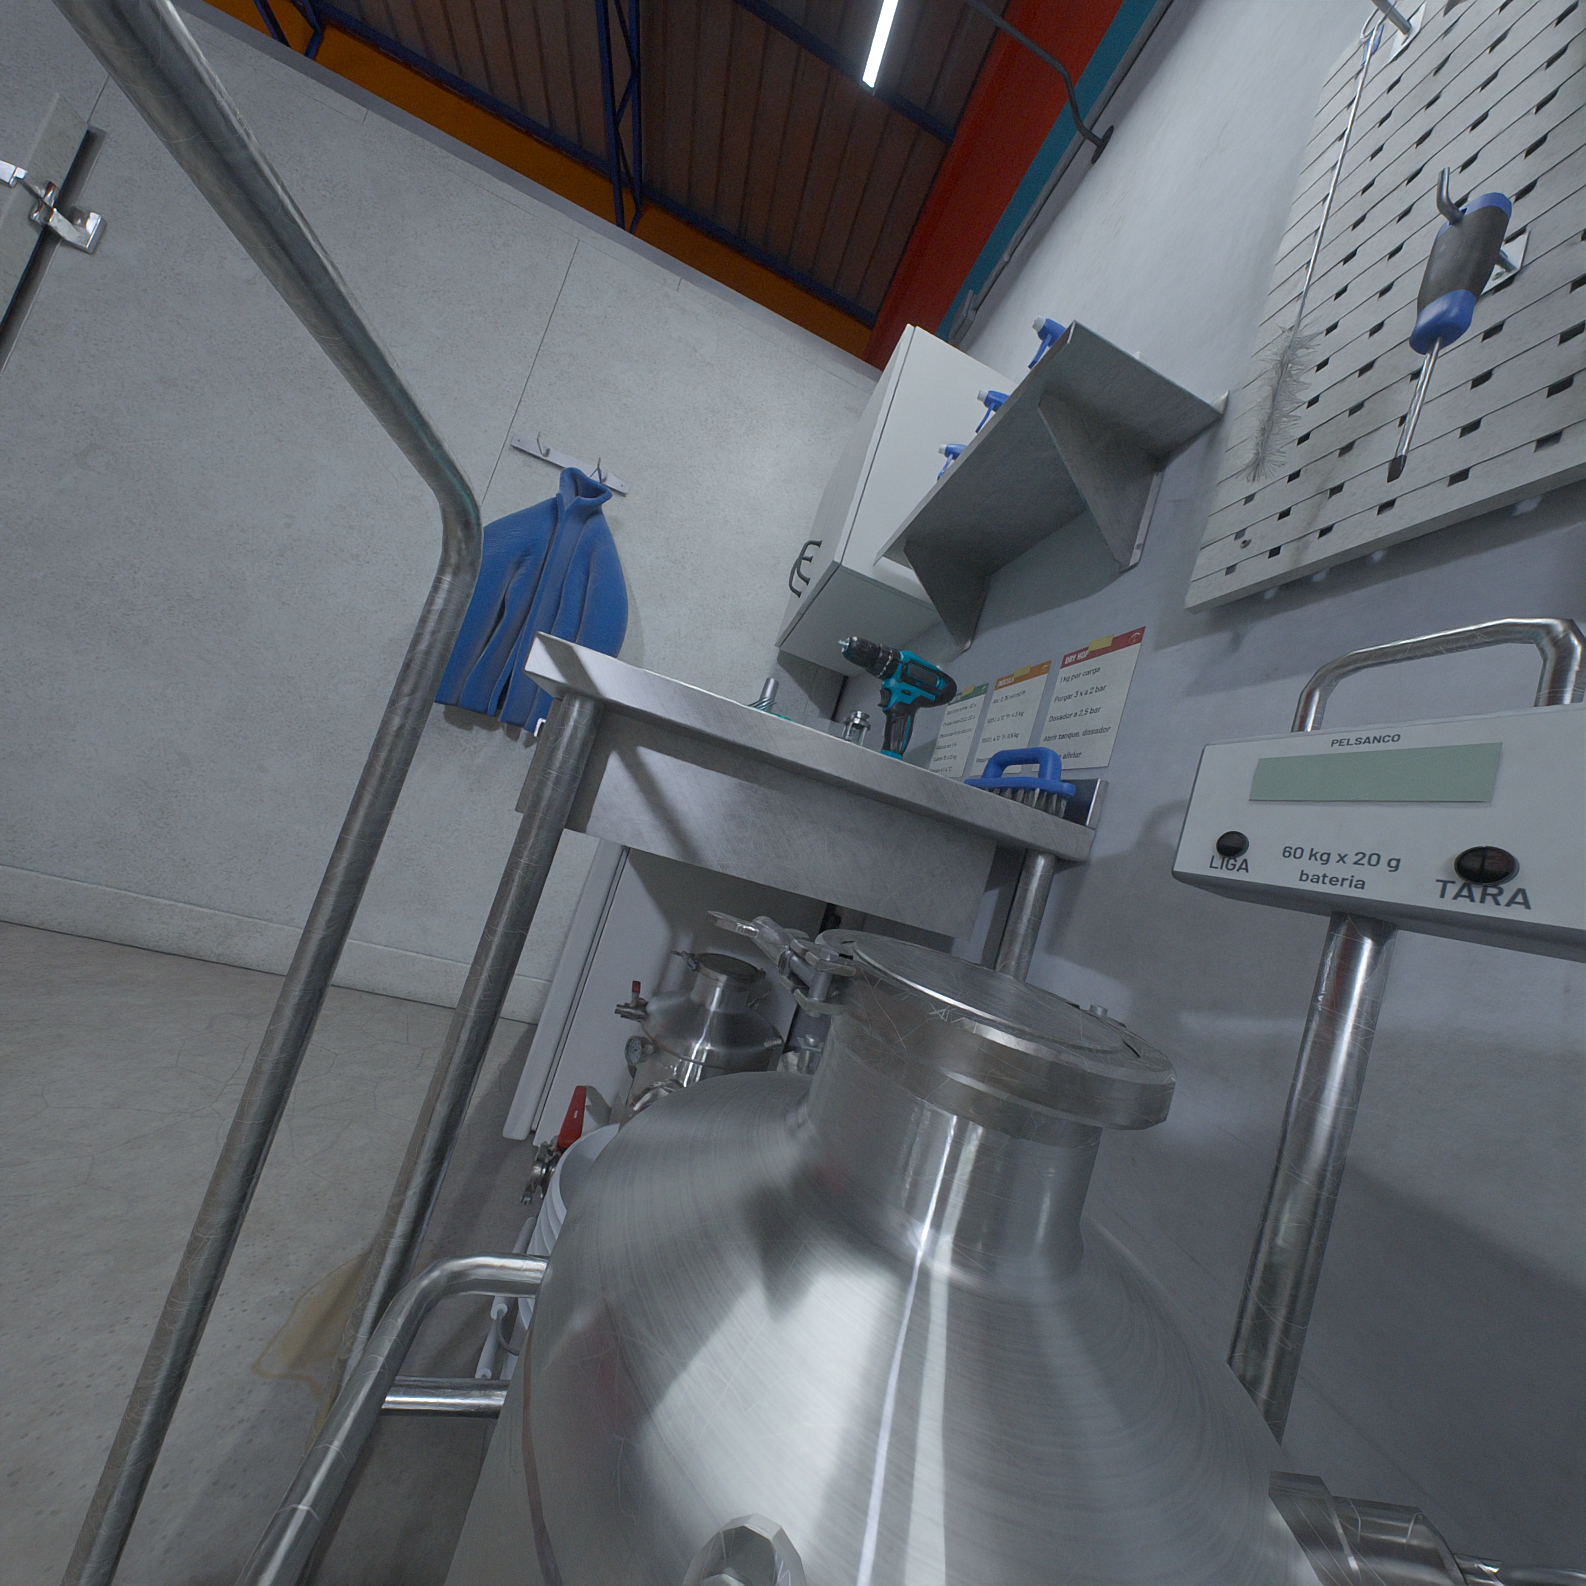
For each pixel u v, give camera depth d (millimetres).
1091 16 1616
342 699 1539
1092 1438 125
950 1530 105
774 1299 138
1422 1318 288
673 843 561
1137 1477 122
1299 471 493
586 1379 127
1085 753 661
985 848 651
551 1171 882
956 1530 106
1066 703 725
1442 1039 312
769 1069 1201
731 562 1806
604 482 1689
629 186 4518
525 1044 1521
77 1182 782
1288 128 668
